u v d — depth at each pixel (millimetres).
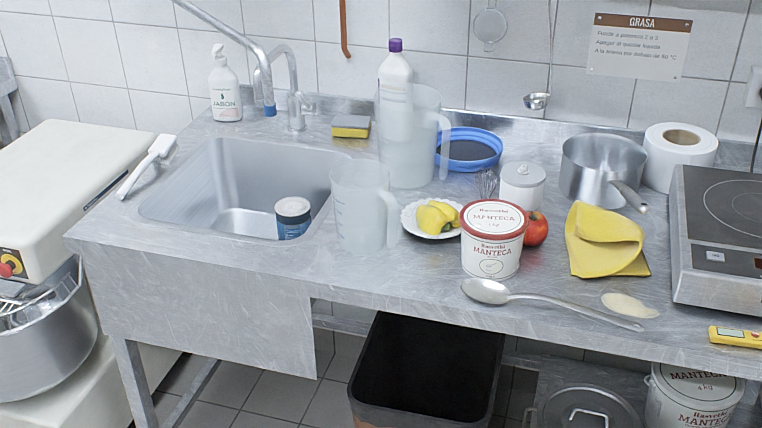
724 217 1430
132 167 2032
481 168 1711
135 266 1552
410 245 1518
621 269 1408
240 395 2390
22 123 2390
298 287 1443
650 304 1356
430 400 2091
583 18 1706
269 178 1954
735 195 1495
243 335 1570
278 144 1891
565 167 1629
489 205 1433
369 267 1458
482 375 1994
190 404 2115
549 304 1359
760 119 1713
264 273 1449
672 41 1673
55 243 1774
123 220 1608
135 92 2192
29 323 1735
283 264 1470
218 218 2002
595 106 1810
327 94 1995
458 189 1697
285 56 1983
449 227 1527
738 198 1486
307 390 2405
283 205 1847
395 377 2072
